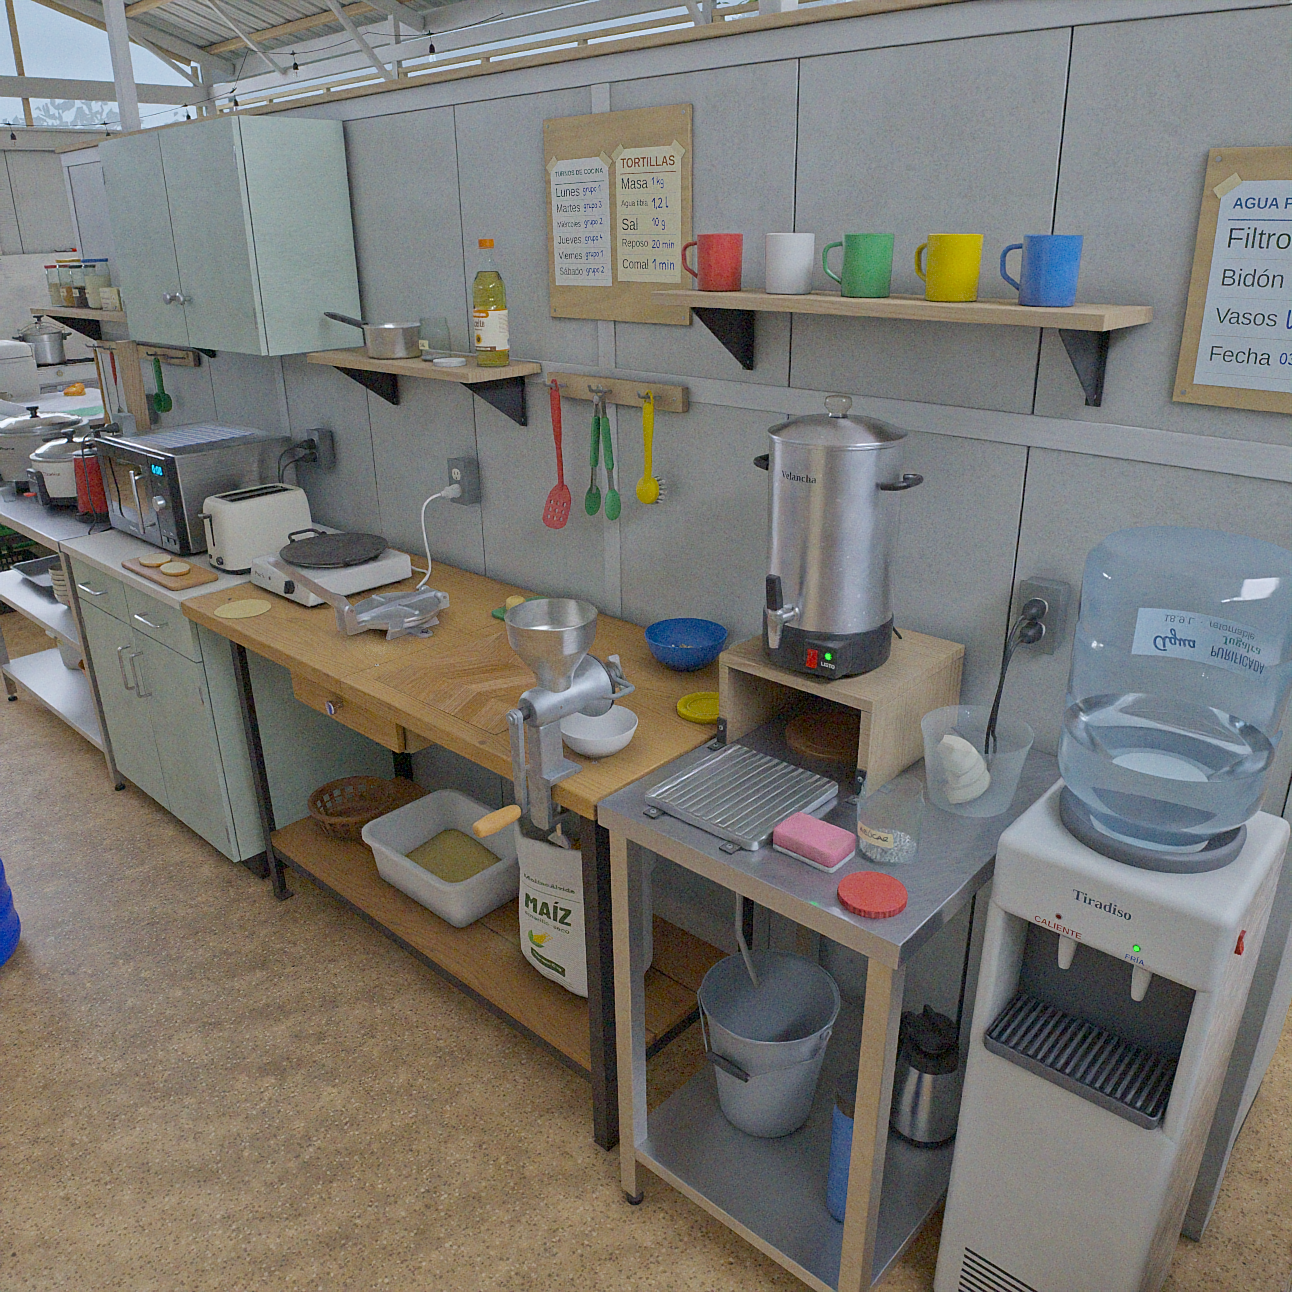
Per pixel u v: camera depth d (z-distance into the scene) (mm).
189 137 2537
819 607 1601
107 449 3030
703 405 2085
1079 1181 1474
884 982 1356
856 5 1622
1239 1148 2040
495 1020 2426
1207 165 1367
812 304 1620
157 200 2738
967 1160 1609
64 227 8120
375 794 3015
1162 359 1487
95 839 3160
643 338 2141
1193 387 1460
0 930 2561
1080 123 1468
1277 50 1283
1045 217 1540
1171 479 1526
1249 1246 1834
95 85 7975
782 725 1888
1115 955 1340
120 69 3359
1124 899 1307
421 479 2810
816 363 1881
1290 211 1318
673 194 1973
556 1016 2155
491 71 2194
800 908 1405
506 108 2216
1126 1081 1407
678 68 1893
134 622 2882
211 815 2895
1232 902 1253
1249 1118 2110
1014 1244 1592
